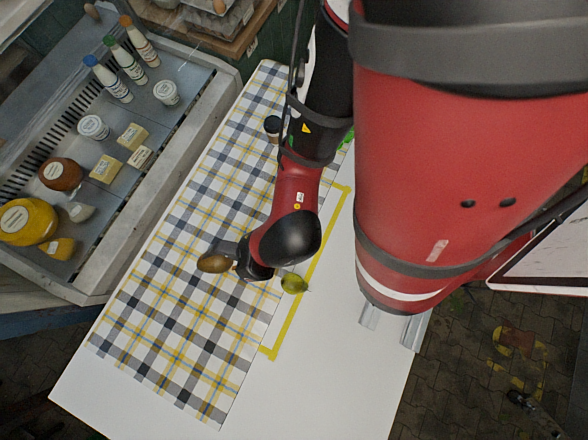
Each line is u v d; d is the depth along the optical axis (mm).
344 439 611
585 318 1487
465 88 67
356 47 81
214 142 838
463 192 99
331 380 646
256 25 1026
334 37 208
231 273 721
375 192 130
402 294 226
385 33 69
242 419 625
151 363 660
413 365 1433
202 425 622
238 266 444
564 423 1346
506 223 115
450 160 89
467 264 154
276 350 666
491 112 71
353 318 685
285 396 637
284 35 1375
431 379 1413
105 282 864
